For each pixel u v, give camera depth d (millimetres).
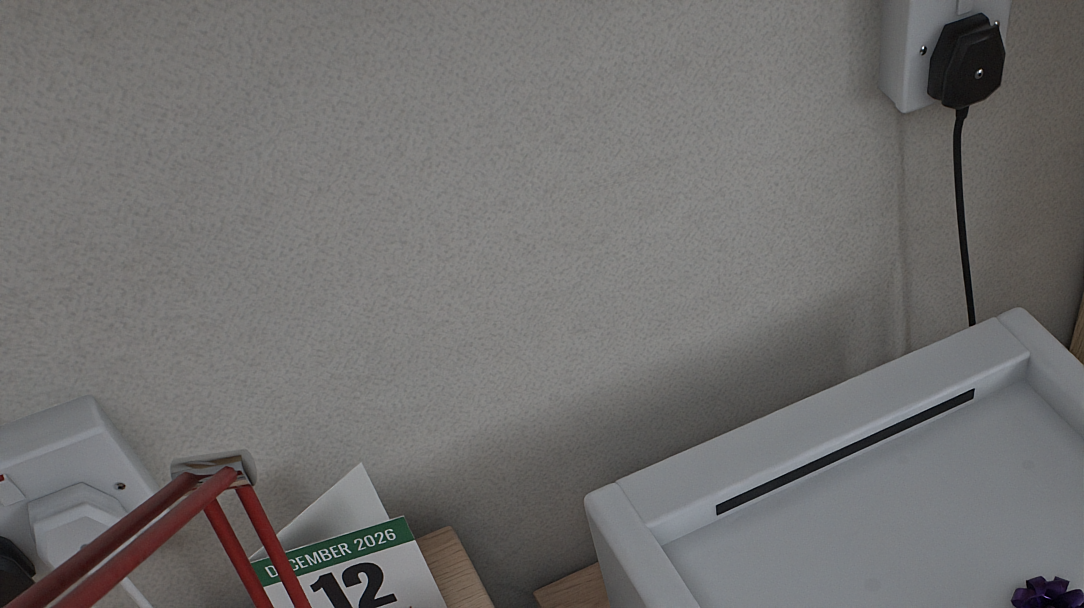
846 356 980
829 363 974
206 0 536
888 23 740
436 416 791
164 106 560
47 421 634
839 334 954
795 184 809
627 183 734
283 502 775
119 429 672
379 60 597
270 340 682
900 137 829
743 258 834
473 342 761
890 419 803
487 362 780
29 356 613
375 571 738
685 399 912
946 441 821
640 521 746
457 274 717
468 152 661
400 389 758
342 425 754
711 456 780
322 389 726
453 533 843
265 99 582
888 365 830
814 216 841
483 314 749
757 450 782
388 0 578
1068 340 1147
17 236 567
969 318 931
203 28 544
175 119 566
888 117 809
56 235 576
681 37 679
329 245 658
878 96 791
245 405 705
